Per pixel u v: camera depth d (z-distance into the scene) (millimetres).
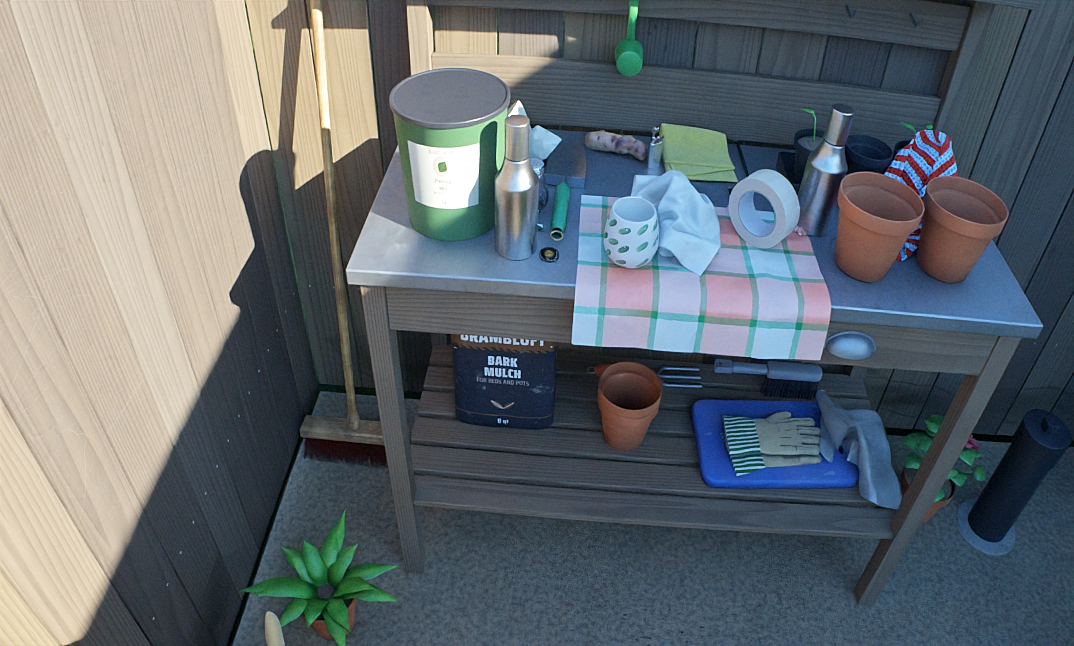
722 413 1862
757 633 1766
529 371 1724
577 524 1987
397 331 2127
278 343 1936
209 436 1563
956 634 1750
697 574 1883
